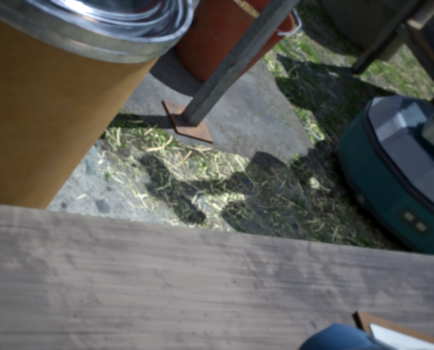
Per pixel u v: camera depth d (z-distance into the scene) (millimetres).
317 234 2393
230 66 2256
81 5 985
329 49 3491
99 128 1136
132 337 417
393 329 559
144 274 455
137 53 1021
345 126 3040
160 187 2092
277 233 2270
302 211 2432
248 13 2439
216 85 2284
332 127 2961
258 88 2811
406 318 587
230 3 2452
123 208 1947
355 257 603
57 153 1100
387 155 2563
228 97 2635
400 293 606
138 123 2221
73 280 420
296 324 506
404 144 2560
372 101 2810
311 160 2677
